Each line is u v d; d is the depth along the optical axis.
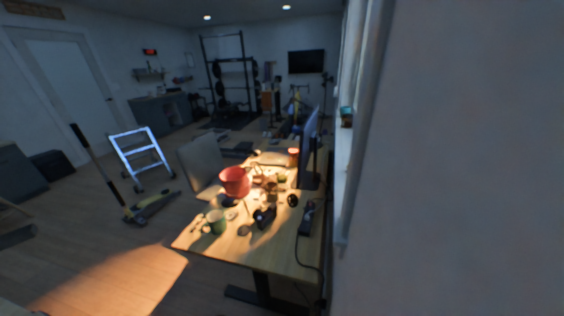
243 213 0.968
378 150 0.237
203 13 3.813
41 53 2.652
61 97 2.886
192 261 1.512
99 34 3.265
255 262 0.727
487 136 0.076
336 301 0.545
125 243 1.700
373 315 0.198
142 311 1.217
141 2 2.996
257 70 5.100
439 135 0.109
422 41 0.141
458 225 0.087
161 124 4.139
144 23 4.001
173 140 4.036
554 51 0.055
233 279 1.371
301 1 3.372
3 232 1.889
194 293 1.299
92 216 2.037
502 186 0.067
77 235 1.809
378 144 0.240
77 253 1.630
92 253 1.622
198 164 1.560
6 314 0.575
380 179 0.217
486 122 0.077
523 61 0.064
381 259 0.189
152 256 1.569
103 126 3.453
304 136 0.791
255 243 0.804
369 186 0.268
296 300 1.232
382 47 0.247
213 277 1.390
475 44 0.087
